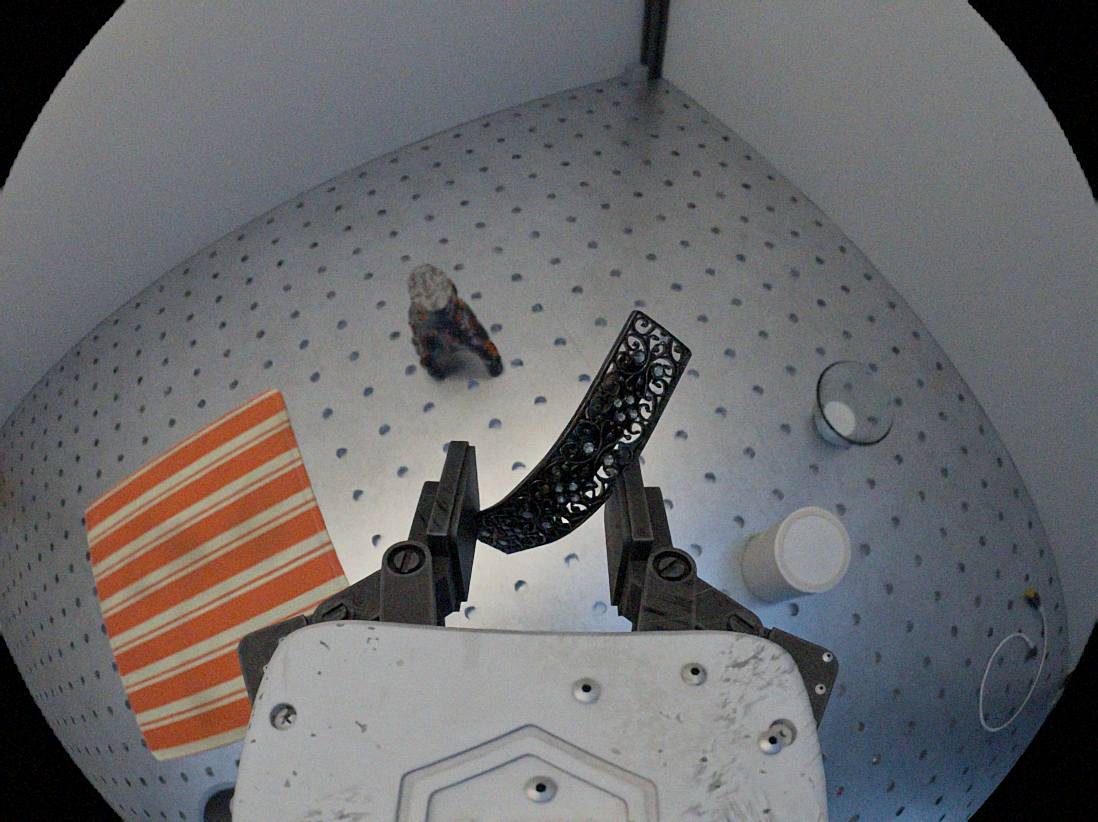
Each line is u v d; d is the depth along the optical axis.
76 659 0.394
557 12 0.612
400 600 0.108
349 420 0.522
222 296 0.604
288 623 0.107
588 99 0.741
